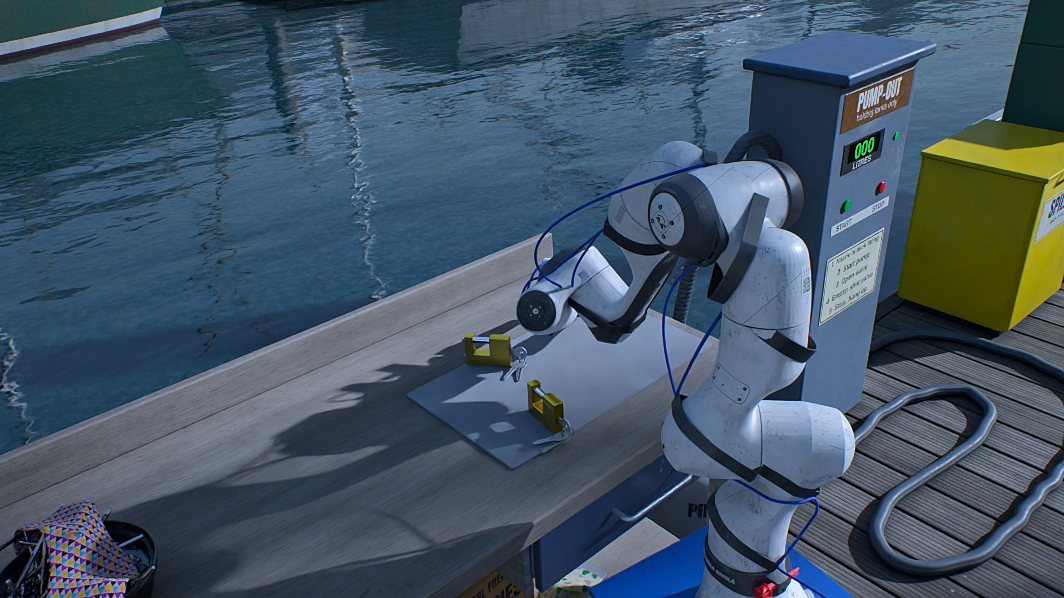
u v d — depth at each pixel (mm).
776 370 1099
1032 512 2410
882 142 2386
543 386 1570
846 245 2454
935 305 3342
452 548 1233
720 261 1107
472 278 1856
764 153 2376
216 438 1484
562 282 1437
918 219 3271
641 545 1939
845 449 1144
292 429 1497
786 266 1054
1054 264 3291
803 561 1445
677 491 1571
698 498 2088
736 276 1075
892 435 2763
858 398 2885
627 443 1424
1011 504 2470
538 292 1427
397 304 1741
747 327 1088
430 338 1745
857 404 2907
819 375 2623
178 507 1336
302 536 1268
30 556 1177
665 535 1963
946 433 2757
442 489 1344
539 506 1301
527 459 1391
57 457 1383
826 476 1160
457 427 1474
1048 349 3153
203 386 1512
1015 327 3291
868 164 2379
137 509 1337
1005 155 3092
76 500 1362
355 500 1331
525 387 1570
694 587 1405
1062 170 2947
